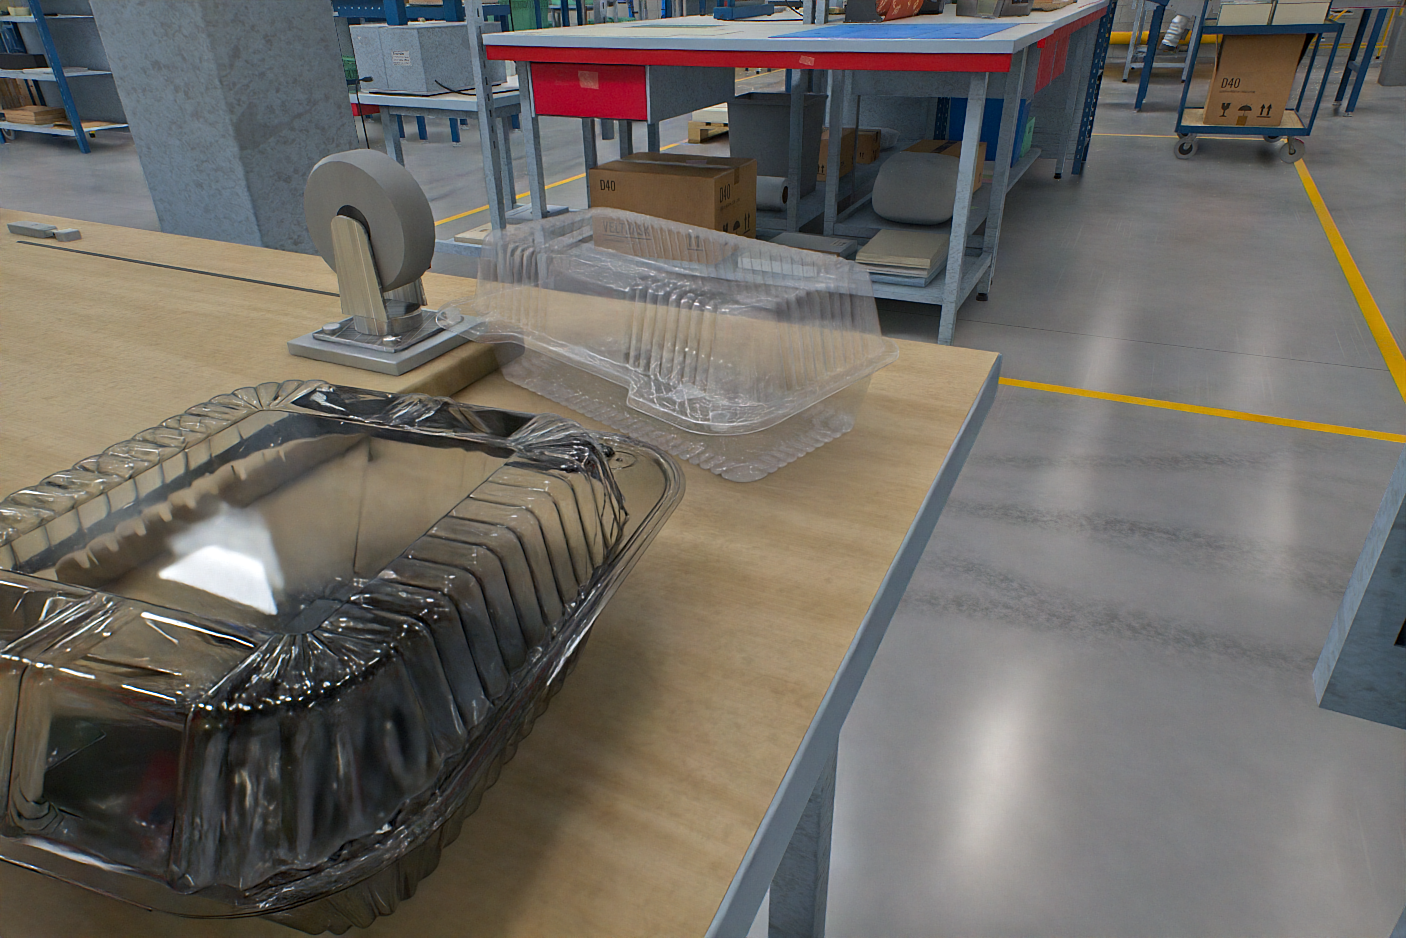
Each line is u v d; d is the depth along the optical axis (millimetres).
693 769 266
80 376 494
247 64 907
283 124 955
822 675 301
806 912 733
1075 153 5291
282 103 950
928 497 405
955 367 537
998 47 2321
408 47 3096
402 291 535
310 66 972
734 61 2630
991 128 4670
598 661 309
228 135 915
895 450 444
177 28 882
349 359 500
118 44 925
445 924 225
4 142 6698
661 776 264
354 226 487
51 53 6050
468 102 3062
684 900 229
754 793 258
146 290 630
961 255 2650
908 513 391
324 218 500
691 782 262
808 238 3396
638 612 332
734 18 3667
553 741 277
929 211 3579
